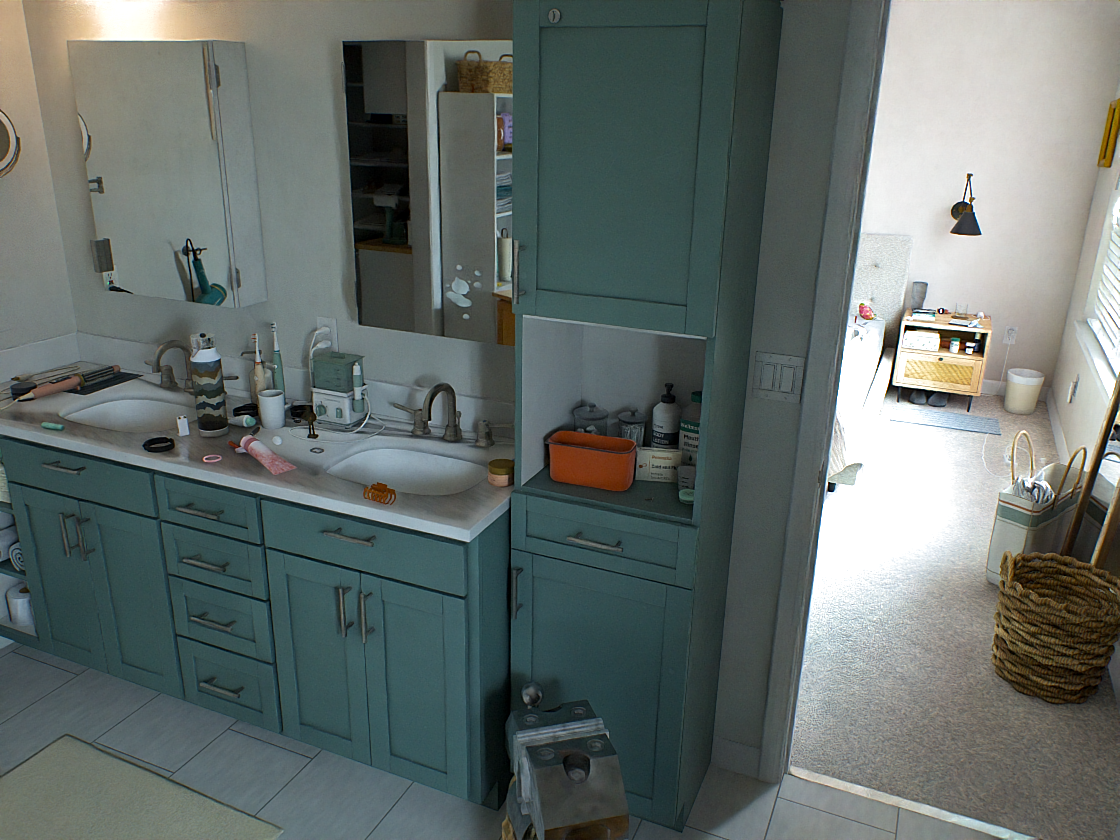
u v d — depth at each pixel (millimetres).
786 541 2244
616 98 1715
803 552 2240
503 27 2151
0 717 2671
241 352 2801
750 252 1973
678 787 2171
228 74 2416
